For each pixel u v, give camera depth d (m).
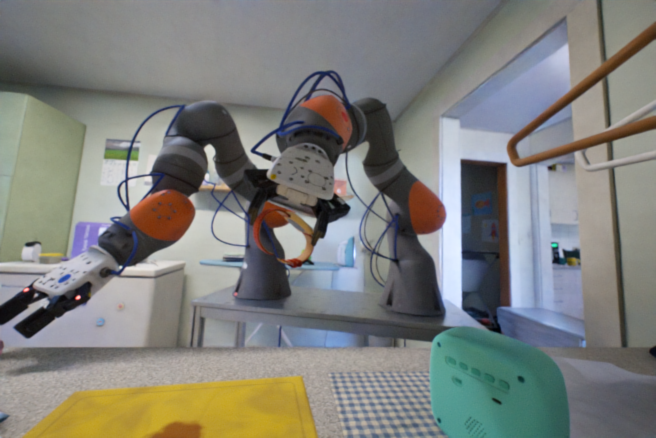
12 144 1.834
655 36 0.242
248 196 1.003
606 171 0.852
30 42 1.852
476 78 1.515
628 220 0.803
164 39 1.757
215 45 1.791
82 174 2.386
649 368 0.500
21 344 1.659
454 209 1.815
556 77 1.953
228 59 1.931
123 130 2.468
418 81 2.086
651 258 0.746
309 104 0.516
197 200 2.481
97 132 2.439
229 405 0.329
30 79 2.339
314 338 2.477
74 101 2.443
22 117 1.865
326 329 0.854
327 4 1.429
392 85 2.158
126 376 0.389
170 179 0.717
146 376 0.391
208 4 1.466
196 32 1.680
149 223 0.593
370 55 1.814
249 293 0.991
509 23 1.319
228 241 2.476
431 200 0.923
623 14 0.847
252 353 0.481
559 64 1.811
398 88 2.197
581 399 0.386
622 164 0.356
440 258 1.778
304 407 0.332
